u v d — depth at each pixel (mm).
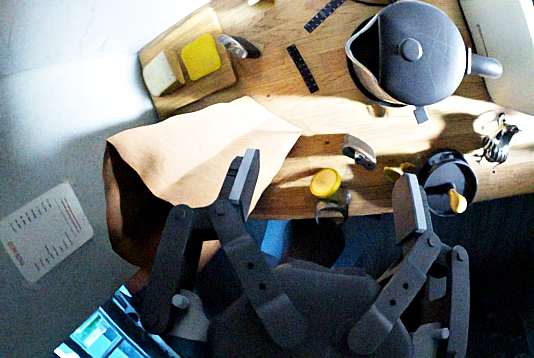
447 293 74
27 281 277
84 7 253
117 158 262
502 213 1025
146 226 437
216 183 262
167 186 255
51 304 309
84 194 438
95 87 475
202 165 297
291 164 548
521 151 295
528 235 943
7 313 212
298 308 76
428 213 103
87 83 453
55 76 373
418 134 401
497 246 1105
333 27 384
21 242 285
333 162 504
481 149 346
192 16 481
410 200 105
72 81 415
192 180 263
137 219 408
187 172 283
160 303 76
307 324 71
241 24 450
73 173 418
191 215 101
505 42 175
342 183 515
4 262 241
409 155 426
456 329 60
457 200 306
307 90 461
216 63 490
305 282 82
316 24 394
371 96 397
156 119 656
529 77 152
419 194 106
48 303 304
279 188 590
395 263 102
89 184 453
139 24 423
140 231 423
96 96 478
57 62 373
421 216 98
